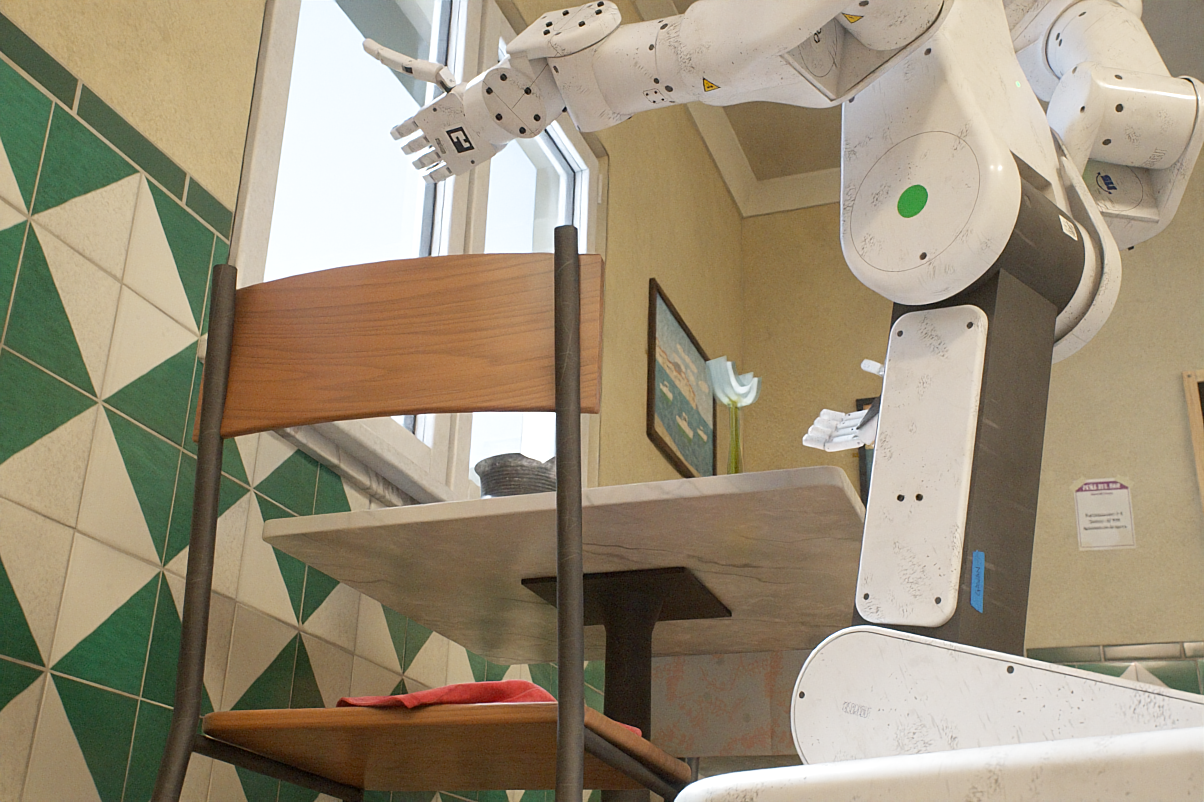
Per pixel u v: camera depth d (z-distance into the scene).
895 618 1.109
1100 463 4.001
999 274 1.147
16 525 1.415
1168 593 3.804
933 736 1.008
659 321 3.641
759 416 4.445
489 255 1.205
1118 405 4.047
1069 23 1.409
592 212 3.286
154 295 1.664
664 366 3.639
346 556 1.688
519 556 1.665
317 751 1.262
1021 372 1.160
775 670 2.067
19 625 1.405
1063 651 3.841
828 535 1.548
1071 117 1.321
